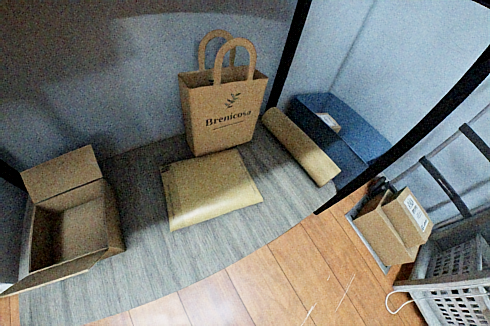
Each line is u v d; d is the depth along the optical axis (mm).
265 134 673
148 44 349
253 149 610
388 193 602
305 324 410
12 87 205
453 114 383
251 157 585
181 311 409
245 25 424
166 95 504
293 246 586
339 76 854
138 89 435
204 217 411
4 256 215
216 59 302
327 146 712
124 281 300
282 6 407
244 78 502
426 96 469
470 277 203
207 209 411
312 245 593
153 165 511
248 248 396
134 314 374
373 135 763
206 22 371
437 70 385
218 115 439
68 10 187
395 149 309
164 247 368
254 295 468
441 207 504
